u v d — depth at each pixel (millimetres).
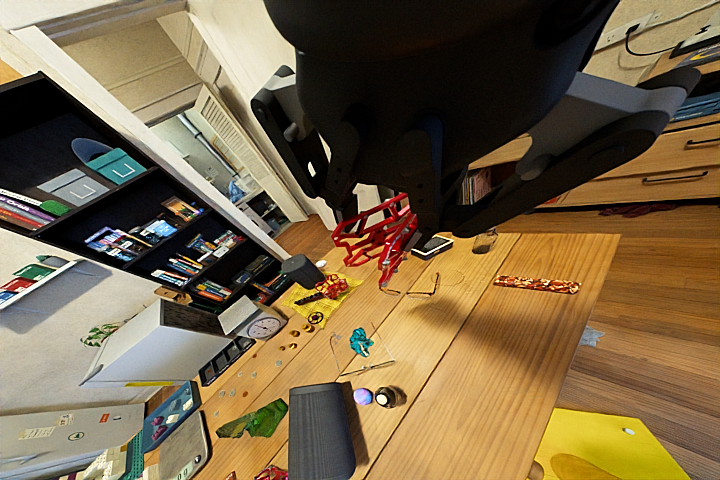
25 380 1141
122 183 879
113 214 1061
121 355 749
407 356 359
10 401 1138
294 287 711
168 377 932
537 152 52
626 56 781
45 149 840
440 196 75
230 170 3040
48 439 1086
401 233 119
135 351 776
